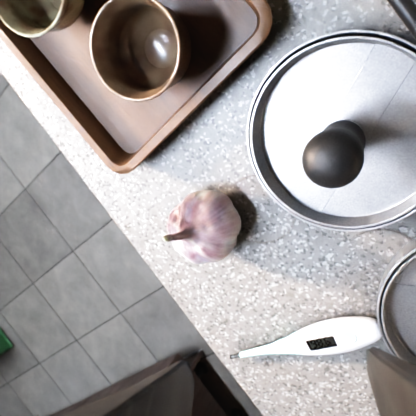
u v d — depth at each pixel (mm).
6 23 304
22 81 377
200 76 307
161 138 316
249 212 332
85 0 323
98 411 91
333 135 209
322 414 365
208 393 1472
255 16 280
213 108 317
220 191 336
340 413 357
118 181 371
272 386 376
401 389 99
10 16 307
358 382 342
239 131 315
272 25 283
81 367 1859
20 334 1952
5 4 307
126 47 307
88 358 1823
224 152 324
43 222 1674
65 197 1590
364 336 313
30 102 381
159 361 1667
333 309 330
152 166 353
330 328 322
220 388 1589
